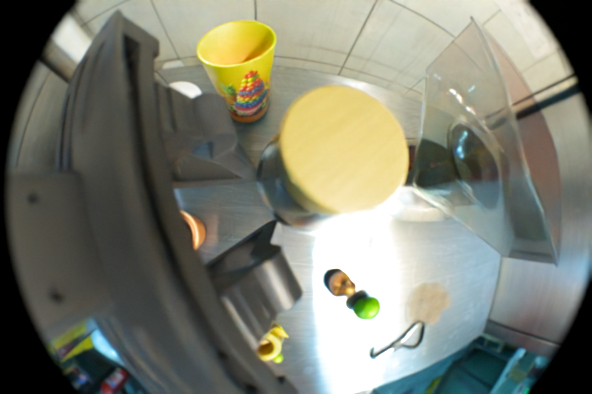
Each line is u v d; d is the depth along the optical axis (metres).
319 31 0.266
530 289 0.210
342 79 0.288
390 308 0.259
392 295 0.262
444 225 0.293
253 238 0.105
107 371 0.545
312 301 0.242
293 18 0.237
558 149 0.157
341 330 0.243
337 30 0.259
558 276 0.127
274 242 0.084
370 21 0.224
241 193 0.243
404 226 0.277
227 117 0.062
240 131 0.251
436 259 0.284
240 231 0.238
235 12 0.213
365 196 0.054
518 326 0.200
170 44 0.254
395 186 0.056
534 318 0.158
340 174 0.053
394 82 0.382
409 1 0.159
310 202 0.057
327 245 0.254
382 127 0.058
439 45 0.228
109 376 0.490
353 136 0.055
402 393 1.079
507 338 0.218
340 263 0.254
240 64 0.131
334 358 0.236
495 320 0.293
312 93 0.055
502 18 0.088
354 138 0.055
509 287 0.287
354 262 0.258
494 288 0.318
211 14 0.207
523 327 0.181
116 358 0.158
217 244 0.231
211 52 0.153
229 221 0.237
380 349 0.249
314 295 0.243
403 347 0.247
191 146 0.057
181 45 0.267
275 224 0.112
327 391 0.225
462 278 0.294
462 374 0.963
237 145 0.089
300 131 0.053
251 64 0.137
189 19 0.206
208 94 0.058
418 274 0.274
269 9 0.215
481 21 0.125
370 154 0.056
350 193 0.053
